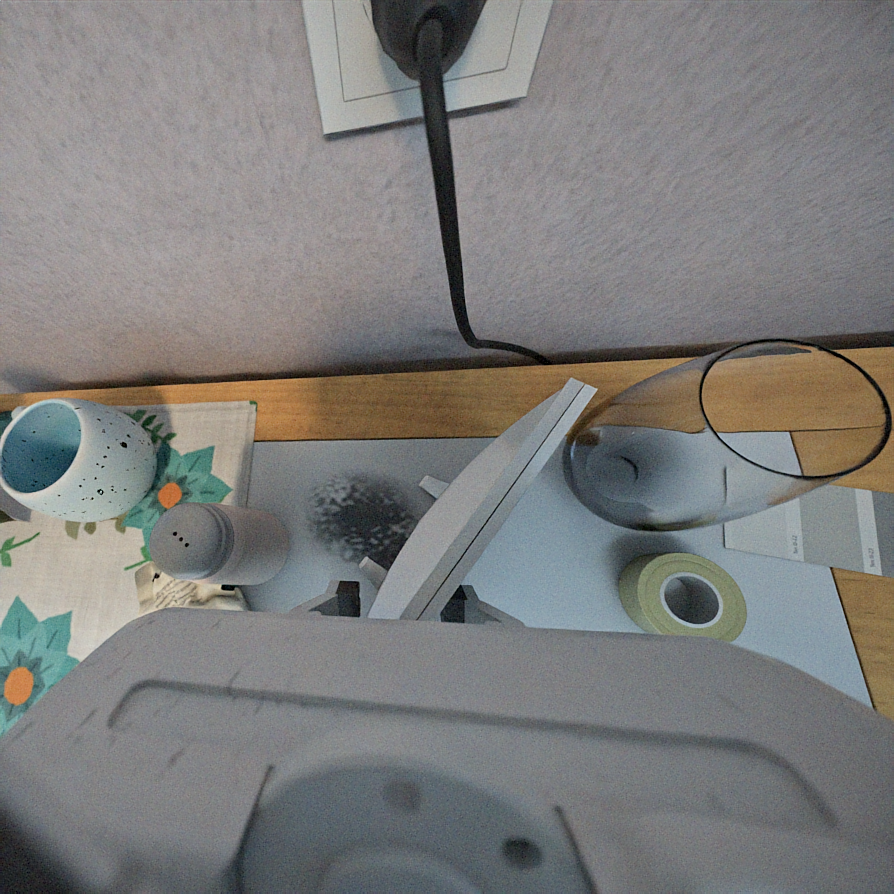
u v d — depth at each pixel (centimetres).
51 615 28.7
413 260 22.1
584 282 23.2
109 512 26.0
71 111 15.3
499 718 7.8
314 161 16.8
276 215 19.6
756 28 12.1
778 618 20.4
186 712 8.5
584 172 16.7
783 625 20.2
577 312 25.9
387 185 17.7
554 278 23.0
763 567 21.1
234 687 9.0
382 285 24.2
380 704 8.3
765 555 21.2
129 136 16.1
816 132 14.8
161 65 13.7
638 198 17.8
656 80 13.5
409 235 20.4
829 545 20.7
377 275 23.4
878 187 16.8
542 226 19.5
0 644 28.9
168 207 19.4
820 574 20.5
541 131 15.2
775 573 20.9
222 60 13.5
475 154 16.2
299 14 12.2
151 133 16.0
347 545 26.0
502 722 7.7
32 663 28.0
